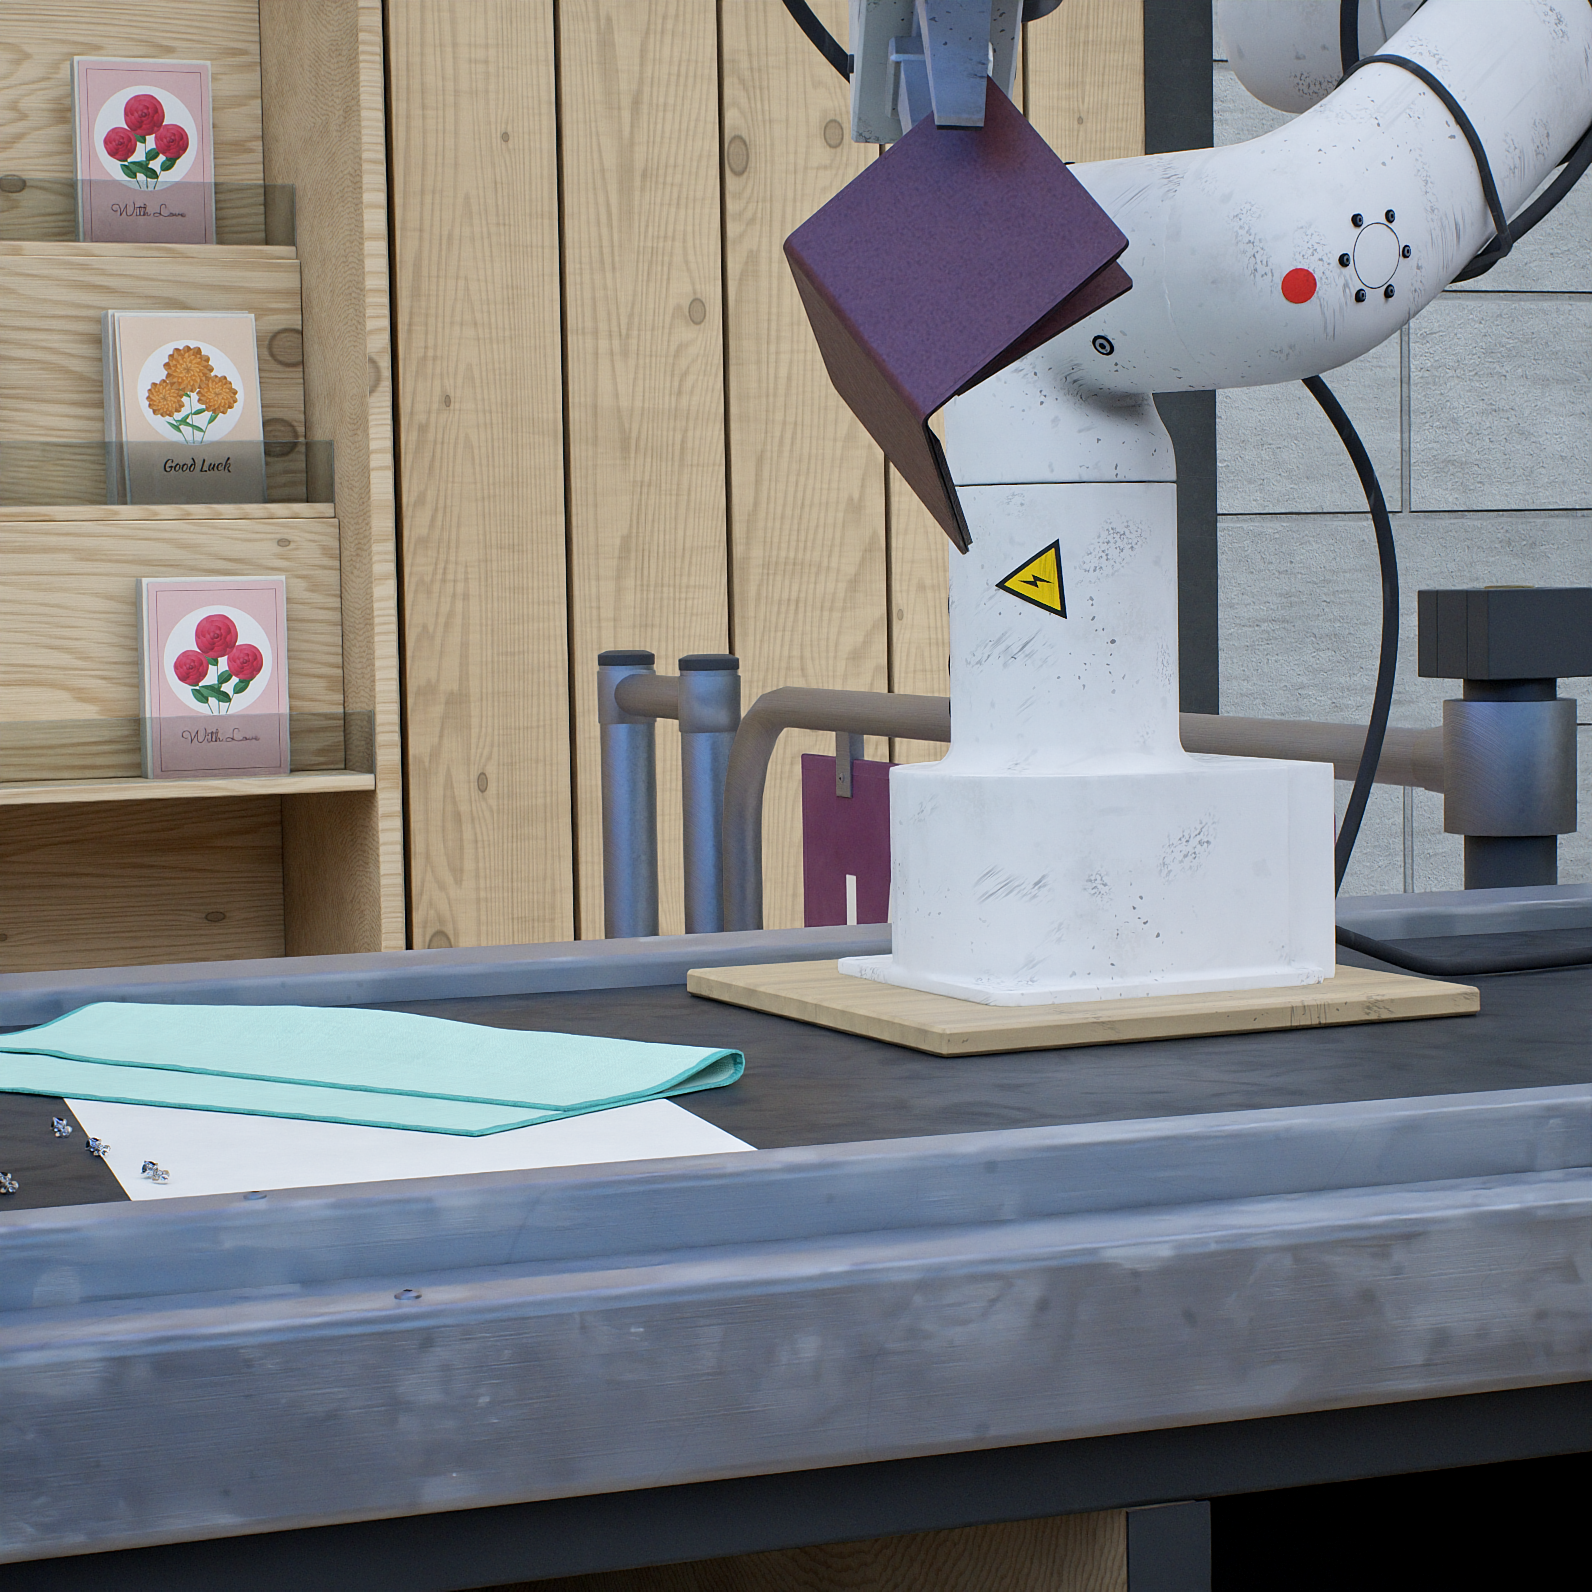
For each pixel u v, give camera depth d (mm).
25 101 3019
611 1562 765
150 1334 714
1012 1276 779
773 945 1412
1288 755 1837
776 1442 761
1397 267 1205
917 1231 905
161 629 2832
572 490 3233
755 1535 776
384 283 2823
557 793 3243
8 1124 1068
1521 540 3592
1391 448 3533
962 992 1245
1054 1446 801
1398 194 1203
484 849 3221
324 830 3000
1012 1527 867
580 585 3240
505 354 3204
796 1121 1046
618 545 3251
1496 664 1635
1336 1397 809
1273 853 1266
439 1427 734
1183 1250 794
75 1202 933
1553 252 3588
